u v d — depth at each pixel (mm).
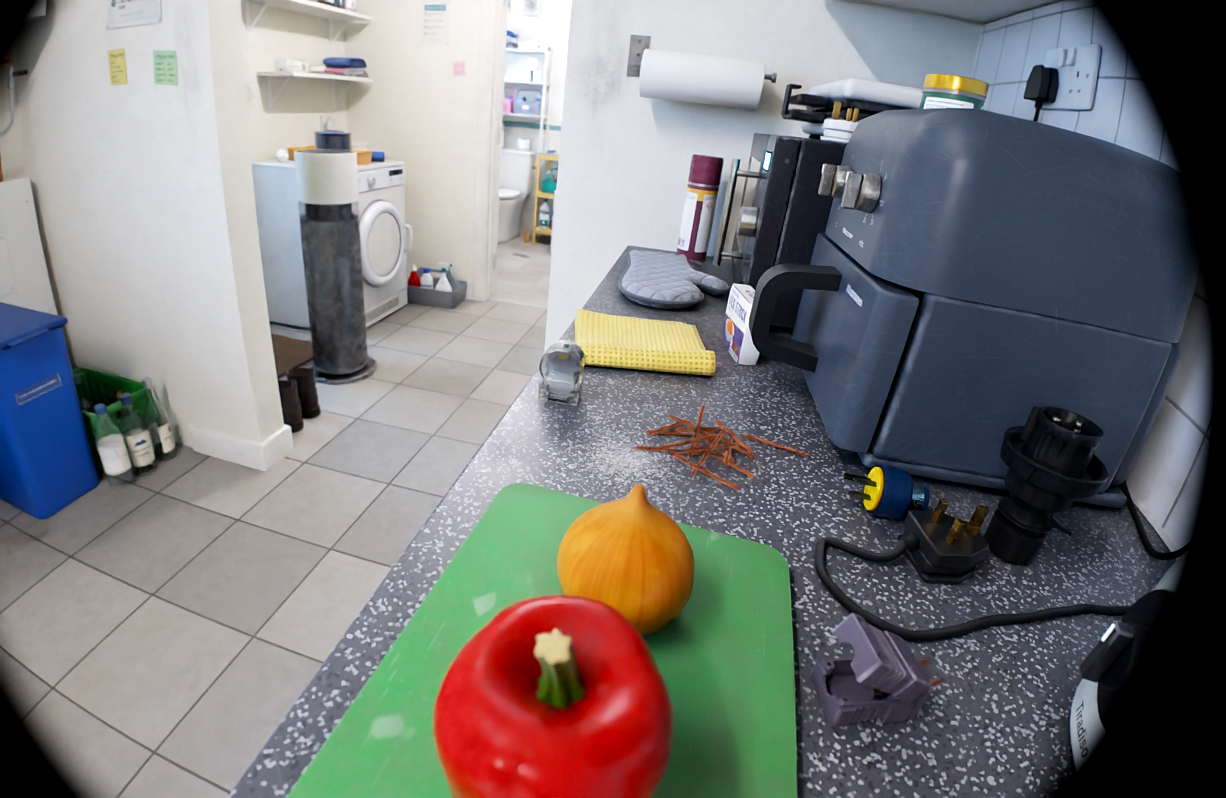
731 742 241
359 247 2341
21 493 1449
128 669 1126
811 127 920
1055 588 352
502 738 153
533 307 3613
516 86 5101
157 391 1854
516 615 195
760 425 538
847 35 1001
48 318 1438
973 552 346
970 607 336
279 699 1131
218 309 1636
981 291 387
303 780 208
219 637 1248
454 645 278
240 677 1163
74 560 1377
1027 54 749
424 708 245
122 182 1544
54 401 1468
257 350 1727
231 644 1236
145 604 1295
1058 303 377
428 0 2988
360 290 2401
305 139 3060
